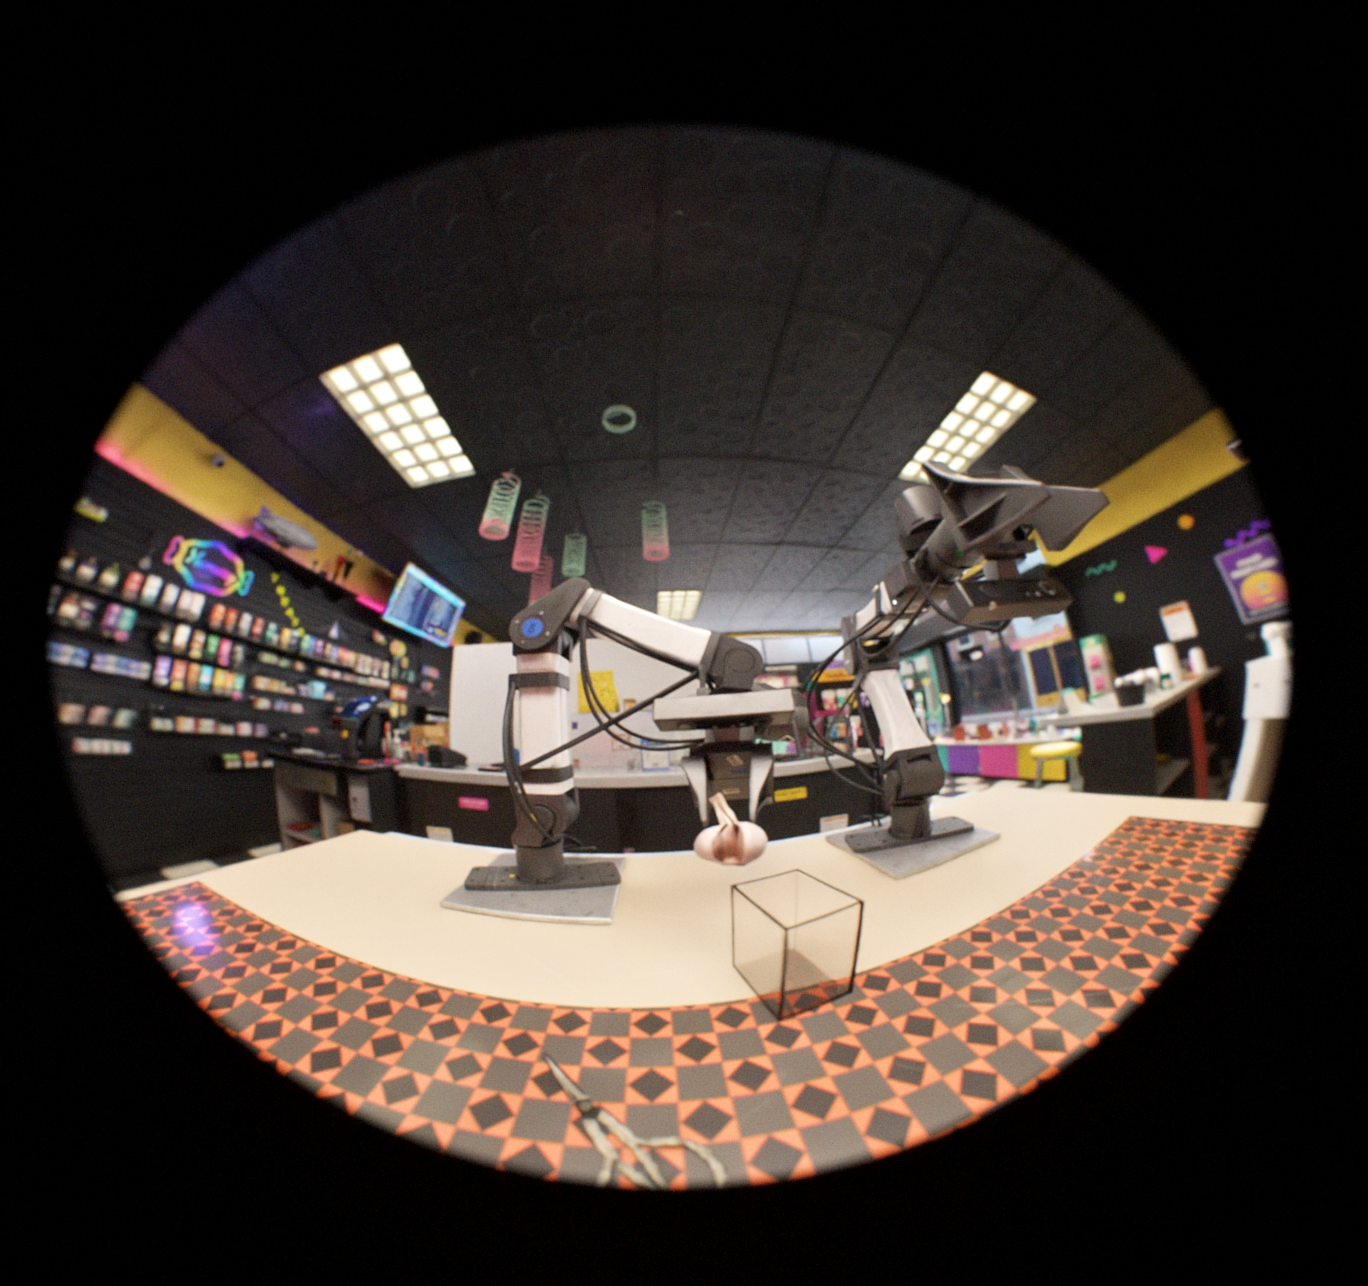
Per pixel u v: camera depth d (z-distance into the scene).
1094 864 0.141
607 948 0.217
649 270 0.687
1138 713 0.568
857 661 0.549
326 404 0.947
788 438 1.790
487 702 1.688
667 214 0.423
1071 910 0.107
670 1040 0.102
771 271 0.669
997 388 0.994
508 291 0.695
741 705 0.292
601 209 0.385
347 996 0.081
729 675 0.391
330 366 0.736
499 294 0.700
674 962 0.196
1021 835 0.272
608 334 1.027
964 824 0.349
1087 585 1.844
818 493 2.372
